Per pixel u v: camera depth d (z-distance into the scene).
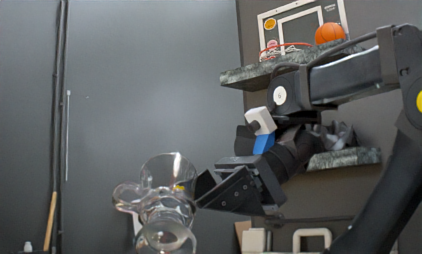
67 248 2.351
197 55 3.672
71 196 2.493
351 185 1.713
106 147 2.784
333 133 1.663
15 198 2.249
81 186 2.563
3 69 2.459
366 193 1.658
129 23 3.259
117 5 3.231
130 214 2.734
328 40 1.835
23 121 2.444
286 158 0.596
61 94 2.681
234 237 3.308
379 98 1.741
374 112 1.739
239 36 2.357
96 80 2.899
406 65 0.458
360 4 1.917
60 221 2.370
